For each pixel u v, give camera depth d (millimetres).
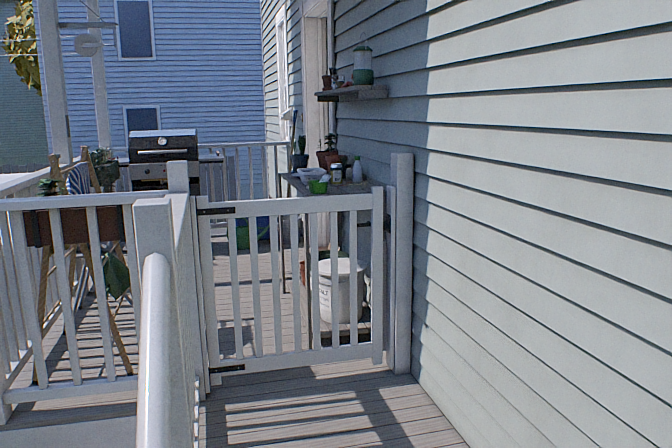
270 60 7048
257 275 2314
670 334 1052
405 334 2501
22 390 2174
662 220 1058
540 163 1443
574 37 1267
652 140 1079
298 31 4861
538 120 1440
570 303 1376
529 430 1592
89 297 3680
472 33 1778
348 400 2320
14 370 2362
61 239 2088
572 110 1306
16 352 2427
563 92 1346
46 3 3278
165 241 1174
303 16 4494
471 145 1828
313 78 4609
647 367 1119
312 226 2327
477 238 1835
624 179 1145
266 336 3001
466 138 1867
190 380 1905
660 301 1084
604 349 1245
